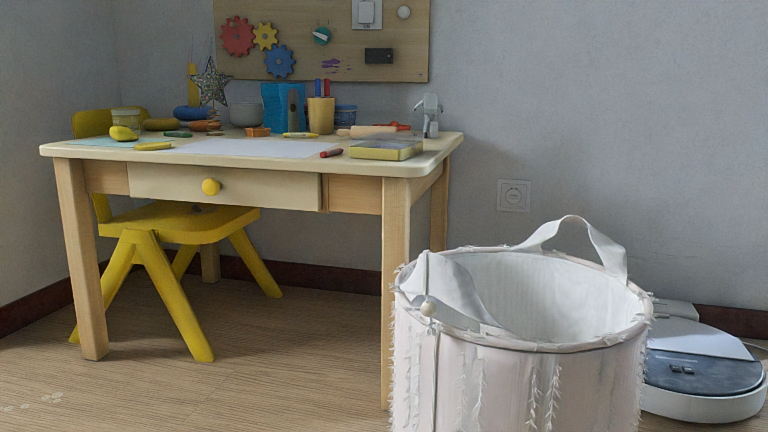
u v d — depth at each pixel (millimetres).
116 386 1112
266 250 1638
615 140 1316
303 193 986
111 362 1202
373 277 1556
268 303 1514
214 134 1252
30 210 1364
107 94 1584
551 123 1344
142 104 1626
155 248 1194
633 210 1344
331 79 1444
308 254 1605
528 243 879
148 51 1579
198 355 1210
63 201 1112
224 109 1561
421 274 626
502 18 1314
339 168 925
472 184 1431
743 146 1248
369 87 1438
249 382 1133
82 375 1150
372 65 1407
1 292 1302
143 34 1569
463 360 620
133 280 1666
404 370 709
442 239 1418
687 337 1169
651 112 1280
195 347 1208
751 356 1091
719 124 1250
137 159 1024
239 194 1020
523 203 1400
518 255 895
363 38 1396
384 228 946
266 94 1309
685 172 1293
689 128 1268
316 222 1573
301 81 1482
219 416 1021
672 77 1251
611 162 1330
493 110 1372
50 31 1381
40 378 1136
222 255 1672
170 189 1057
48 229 1420
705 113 1252
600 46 1274
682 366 1055
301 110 1343
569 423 612
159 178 1057
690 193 1301
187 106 1493
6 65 1271
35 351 1243
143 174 1064
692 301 1360
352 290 1583
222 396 1083
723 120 1246
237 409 1043
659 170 1306
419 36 1359
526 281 902
